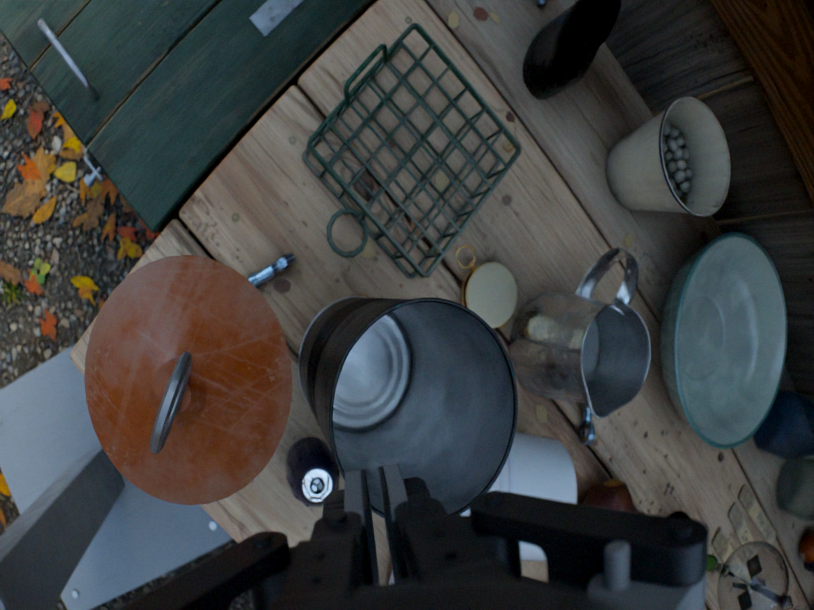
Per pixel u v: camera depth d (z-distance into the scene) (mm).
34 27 582
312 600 81
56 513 782
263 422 243
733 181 571
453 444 354
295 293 457
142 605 96
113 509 1178
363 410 471
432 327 390
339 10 696
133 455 225
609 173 529
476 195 483
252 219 446
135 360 217
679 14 476
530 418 518
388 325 476
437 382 417
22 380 1111
